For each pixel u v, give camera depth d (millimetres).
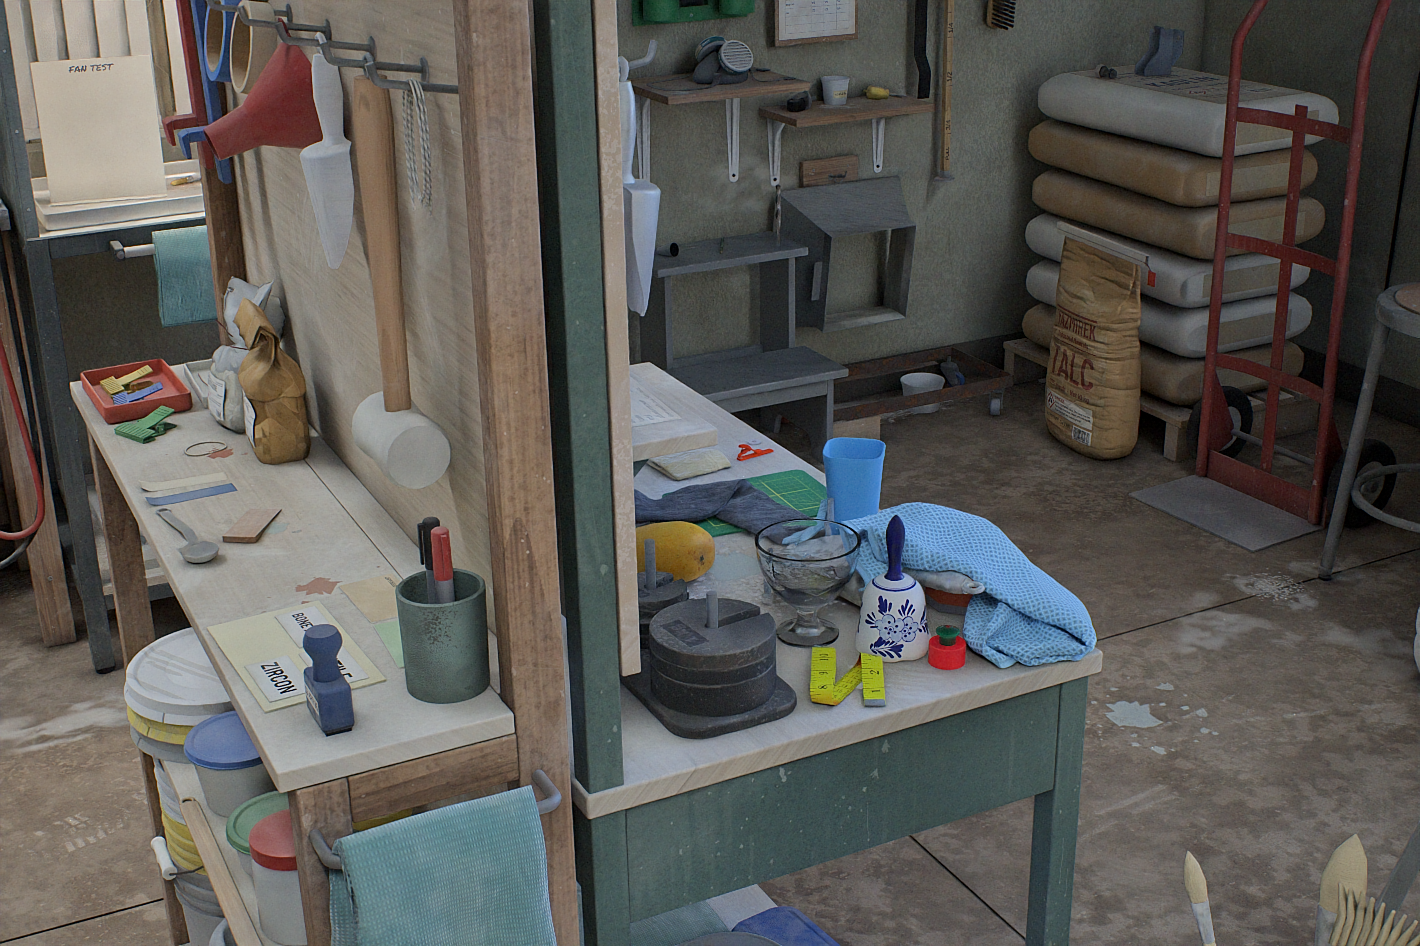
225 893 1819
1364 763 2960
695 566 1772
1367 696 3171
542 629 1352
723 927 2303
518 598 1333
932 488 4125
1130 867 2698
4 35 2899
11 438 3287
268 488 1804
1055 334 4305
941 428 4493
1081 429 4257
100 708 3221
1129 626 3450
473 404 1429
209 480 1827
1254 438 4090
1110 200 4332
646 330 4252
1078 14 4648
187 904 2212
